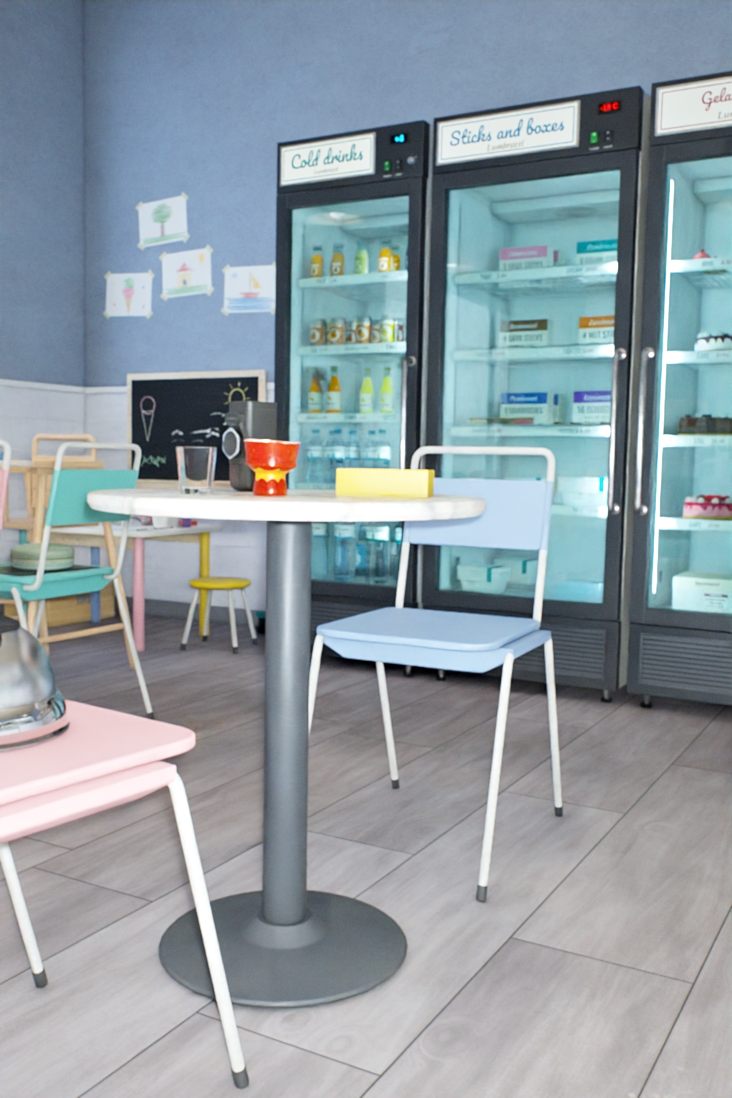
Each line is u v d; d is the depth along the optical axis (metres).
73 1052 1.394
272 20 4.727
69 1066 1.362
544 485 2.298
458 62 4.304
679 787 2.603
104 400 5.367
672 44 3.886
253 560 4.976
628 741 3.030
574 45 4.065
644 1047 1.432
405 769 2.711
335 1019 1.489
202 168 4.973
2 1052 1.391
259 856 2.096
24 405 5.078
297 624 1.630
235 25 4.826
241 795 2.476
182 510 1.360
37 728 1.192
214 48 4.892
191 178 5.008
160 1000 1.532
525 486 2.316
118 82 5.187
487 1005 1.536
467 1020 1.493
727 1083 1.352
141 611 4.291
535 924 1.810
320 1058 1.391
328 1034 1.450
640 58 3.946
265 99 4.774
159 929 1.763
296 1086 1.328
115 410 5.335
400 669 4.023
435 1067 1.375
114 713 1.350
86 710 1.363
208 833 2.220
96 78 5.255
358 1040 1.436
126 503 1.414
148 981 1.587
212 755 2.805
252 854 2.106
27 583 2.828
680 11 3.864
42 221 5.115
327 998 1.523
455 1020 1.493
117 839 2.175
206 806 2.392
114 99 5.207
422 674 3.936
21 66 4.945
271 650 1.639
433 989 1.579
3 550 5.018
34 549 2.961
